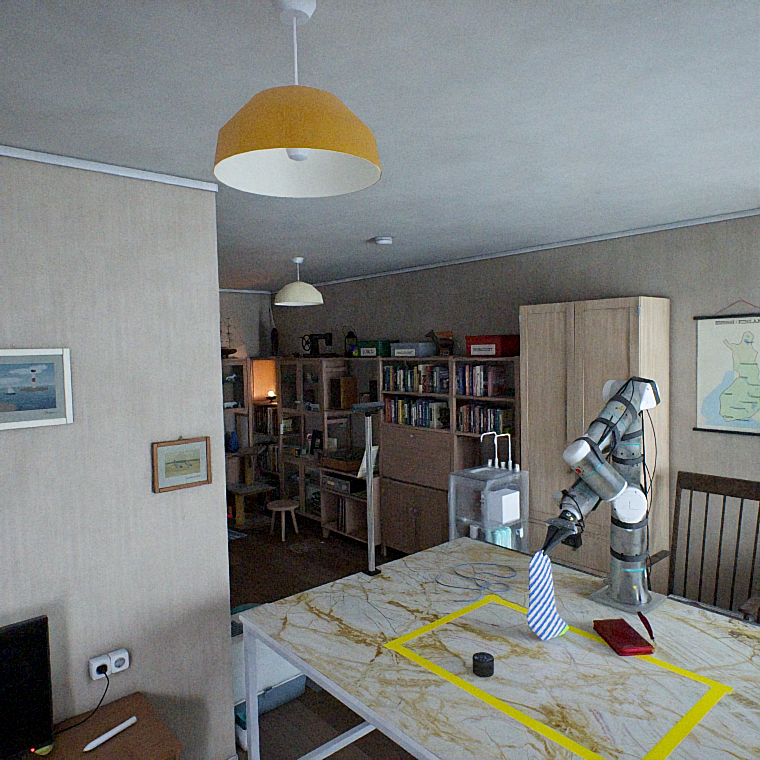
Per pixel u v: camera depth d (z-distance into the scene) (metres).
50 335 2.049
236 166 1.252
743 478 3.256
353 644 1.899
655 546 3.457
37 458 2.031
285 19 1.174
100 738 1.972
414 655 1.823
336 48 1.360
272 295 6.938
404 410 4.885
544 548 1.917
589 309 3.474
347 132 1.059
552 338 3.678
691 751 1.369
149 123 1.780
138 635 2.276
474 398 4.265
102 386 2.167
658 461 3.457
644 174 2.445
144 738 1.996
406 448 4.840
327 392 5.764
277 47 1.349
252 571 4.844
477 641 1.900
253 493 5.995
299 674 3.061
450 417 4.450
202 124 1.797
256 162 1.294
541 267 4.160
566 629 1.924
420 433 4.706
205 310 2.426
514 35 1.321
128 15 1.208
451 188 2.594
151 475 2.294
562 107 1.730
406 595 2.264
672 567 3.227
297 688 3.067
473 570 2.500
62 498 2.087
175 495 2.360
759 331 3.158
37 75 1.458
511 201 2.855
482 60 1.433
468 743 1.415
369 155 1.103
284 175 1.332
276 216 3.061
